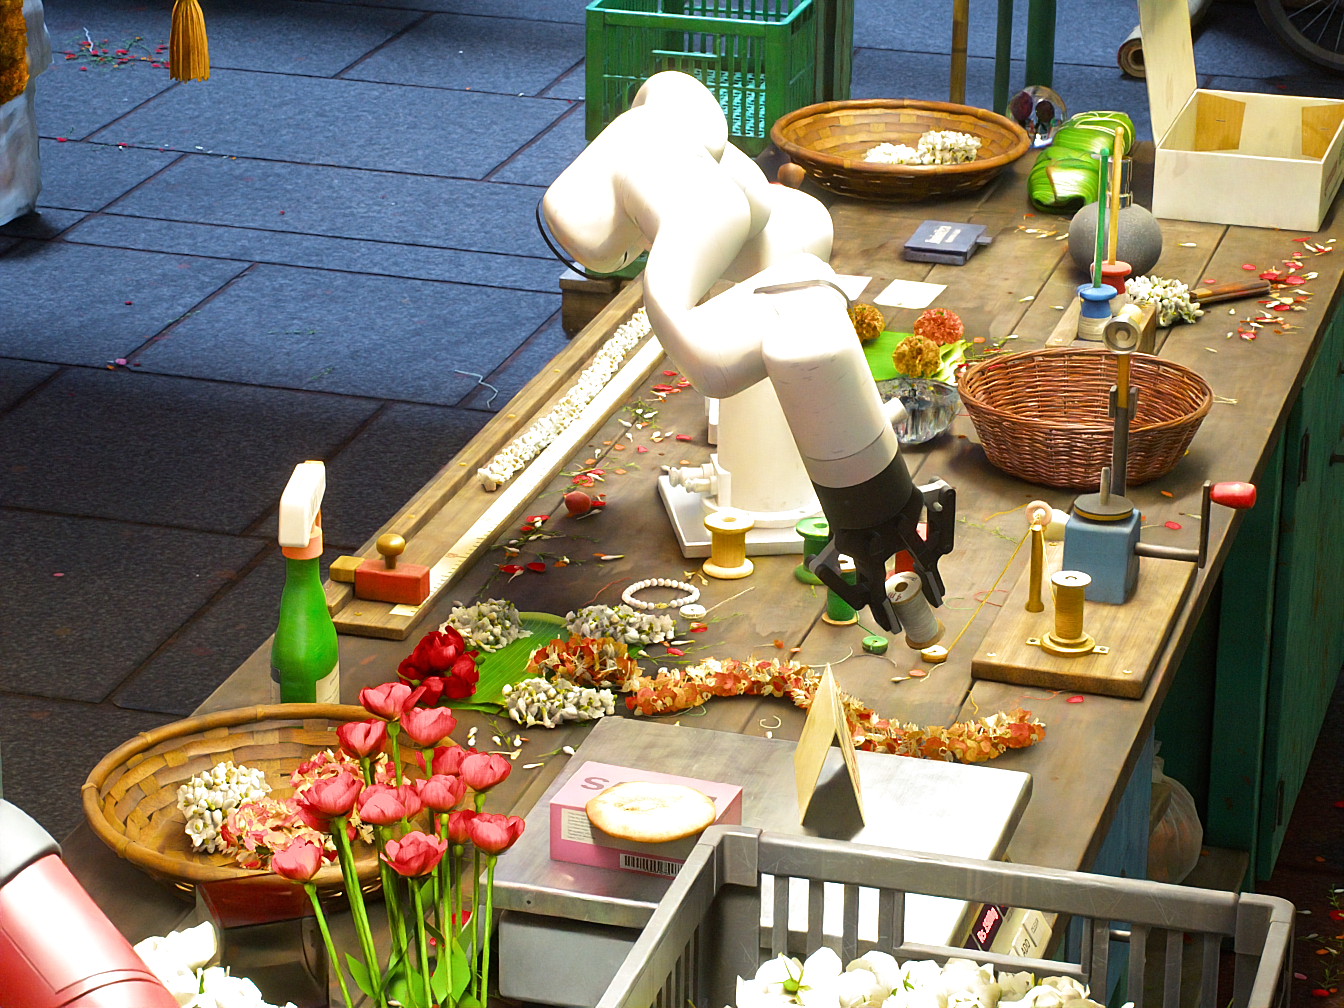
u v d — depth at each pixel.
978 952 2.362
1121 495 3.589
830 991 2.305
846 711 3.271
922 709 3.325
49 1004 1.445
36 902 1.481
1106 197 4.441
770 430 3.657
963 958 2.358
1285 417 4.113
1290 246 4.614
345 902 2.952
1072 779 3.195
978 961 2.356
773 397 3.646
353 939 2.910
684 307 3.131
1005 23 6.301
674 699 3.308
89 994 1.448
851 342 2.971
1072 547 3.510
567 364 4.091
